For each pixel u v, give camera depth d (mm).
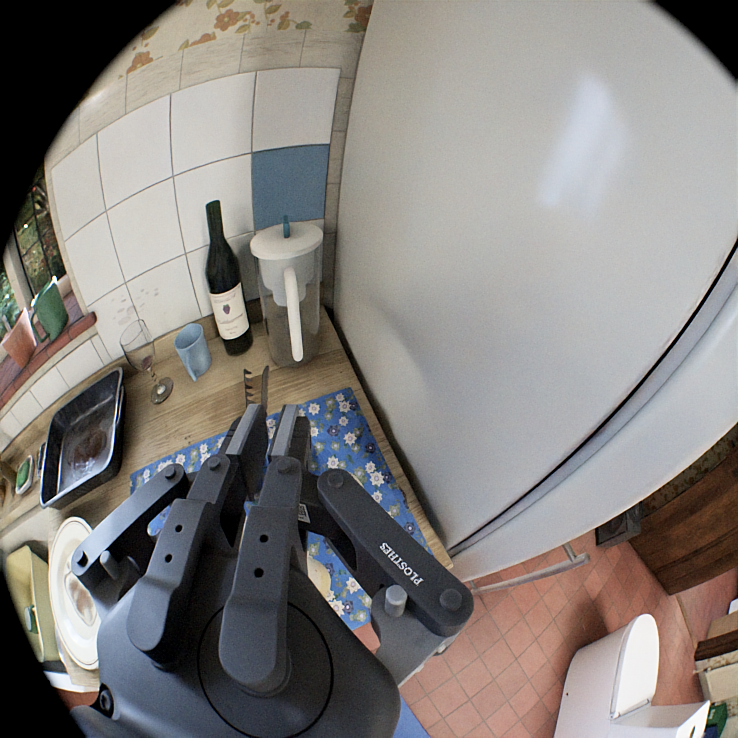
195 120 183
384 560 64
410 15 123
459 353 289
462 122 170
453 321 281
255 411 108
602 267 132
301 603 51
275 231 362
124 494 286
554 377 194
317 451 444
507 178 165
